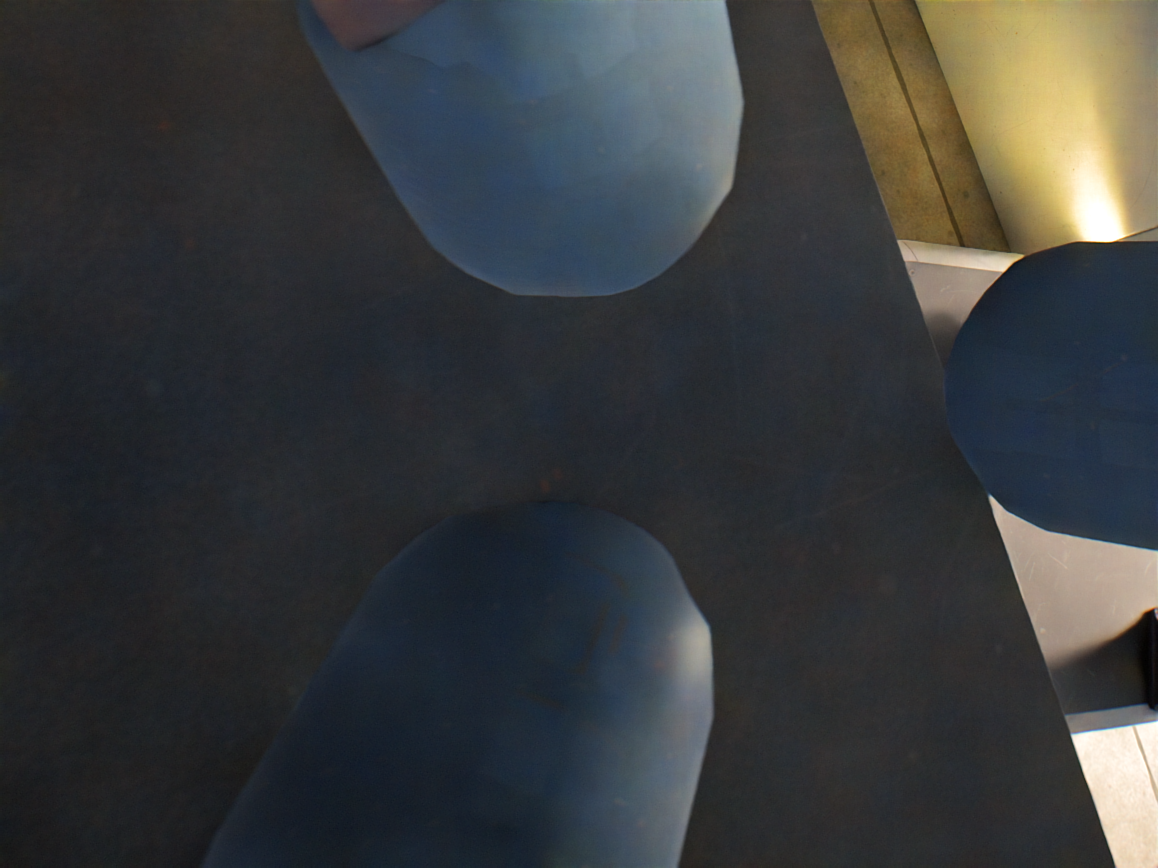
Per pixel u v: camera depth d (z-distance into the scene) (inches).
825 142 6.78
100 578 4.19
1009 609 5.87
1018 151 43.68
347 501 4.79
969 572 5.89
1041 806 5.38
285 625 4.42
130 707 4.03
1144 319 1.98
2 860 3.65
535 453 5.27
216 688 4.19
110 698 4.01
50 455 4.32
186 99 5.29
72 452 4.36
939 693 5.49
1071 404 1.98
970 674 5.60
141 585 4.25
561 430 5.38
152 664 4.13
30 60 5.01
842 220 6.59
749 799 4.86
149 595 4.25
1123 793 37.88
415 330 5.30
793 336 6.13
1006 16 42.47
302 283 5.16
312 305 5.13
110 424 4.48
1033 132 42.30
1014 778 5.41
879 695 5.36
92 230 4.81
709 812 4.76
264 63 5.56
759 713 5.09
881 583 5.66
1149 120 35.15
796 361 6.07
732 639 5.22
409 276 5.41
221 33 5.52
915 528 5.89
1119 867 36.43
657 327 5.84
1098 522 1.98
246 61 5.52
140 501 4.40
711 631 5.20
